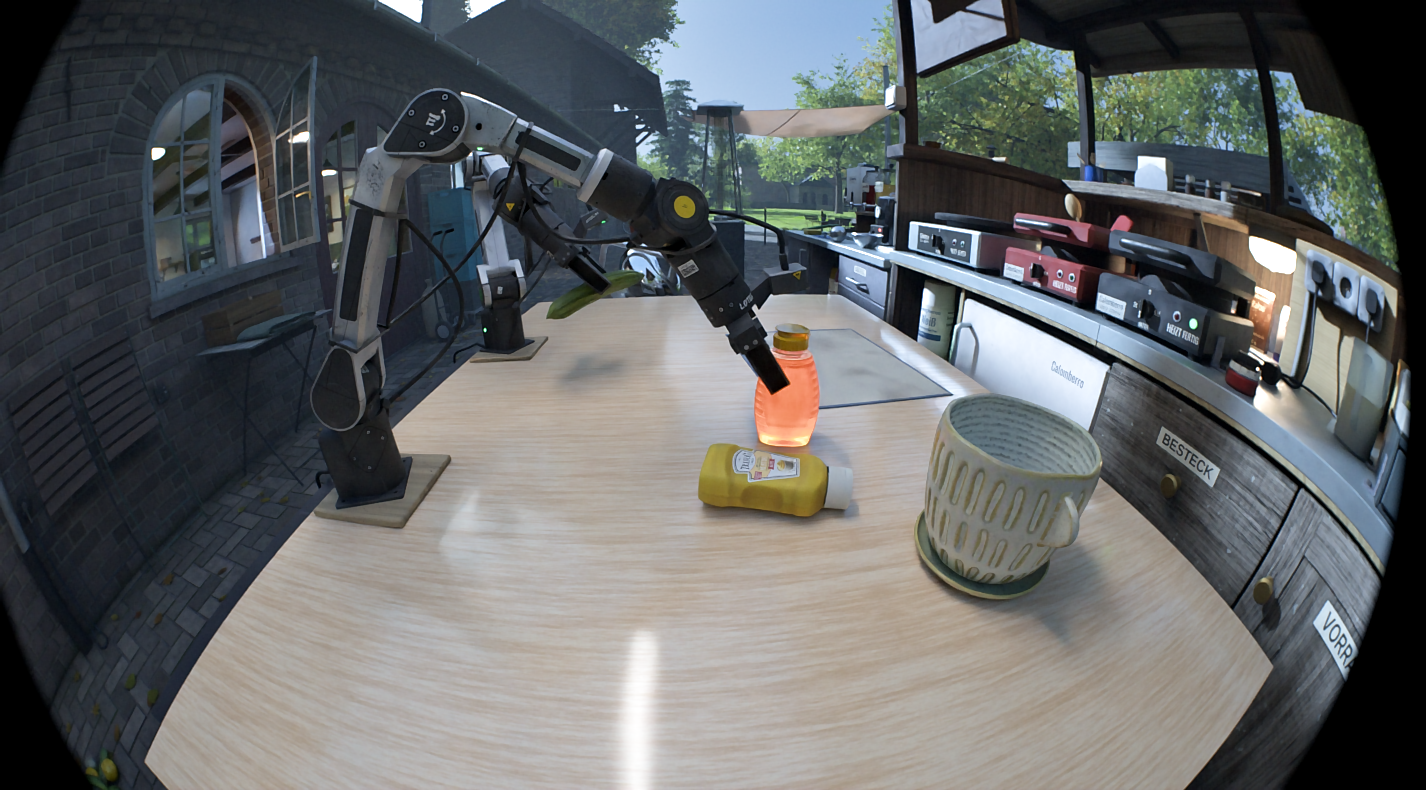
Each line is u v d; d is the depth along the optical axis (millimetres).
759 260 8107
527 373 782
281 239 1906
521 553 365
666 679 254
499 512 418
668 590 331
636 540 386
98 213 499
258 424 1786
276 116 1602
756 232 16337
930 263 1102
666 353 865
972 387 682
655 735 214
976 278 892
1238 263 546
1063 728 158
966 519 274
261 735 136
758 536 388
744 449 447
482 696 228
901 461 489
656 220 418
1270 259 341
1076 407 607
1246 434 227
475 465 498
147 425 888
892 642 266
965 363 995
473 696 226
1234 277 288
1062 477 221
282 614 245
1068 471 291
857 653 262
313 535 348
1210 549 262
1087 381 578
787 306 1230
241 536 1163
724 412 624
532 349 884
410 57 2877
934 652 250
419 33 2329
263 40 1183
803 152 40312
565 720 220
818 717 219
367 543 353
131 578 663
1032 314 707
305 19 1463
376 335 412
